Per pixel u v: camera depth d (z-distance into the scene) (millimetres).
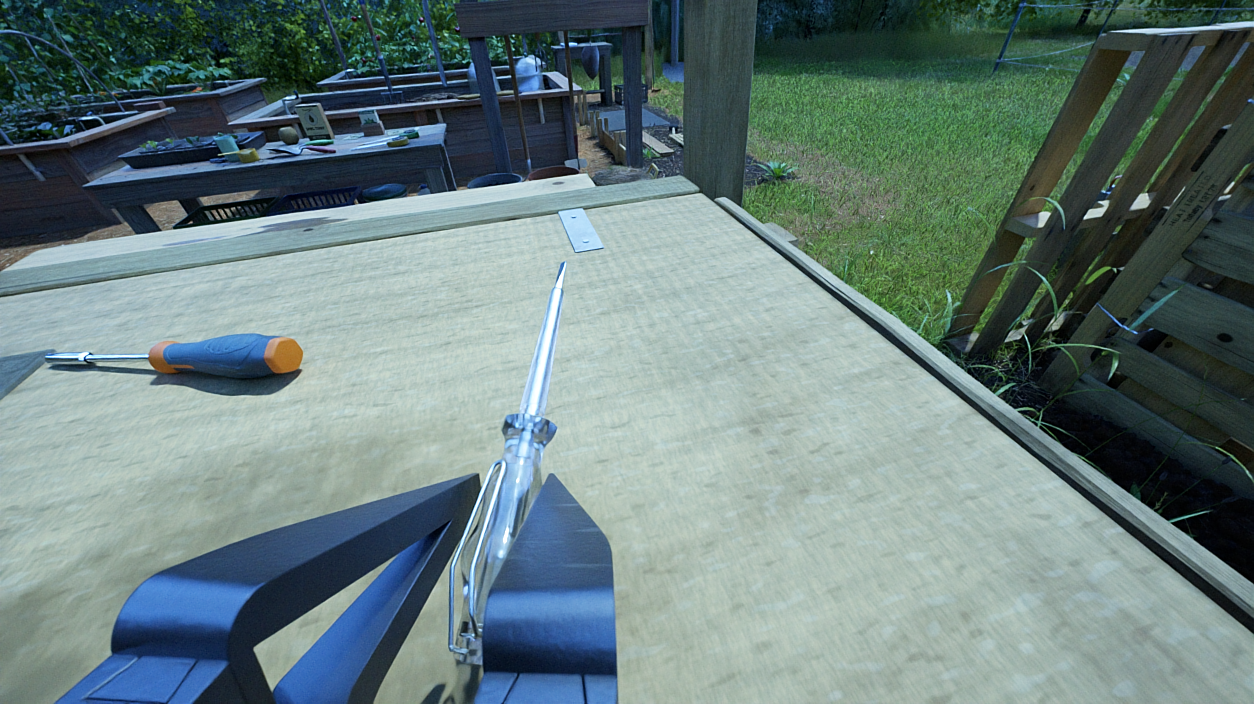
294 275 447
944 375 340
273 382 315
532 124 3658
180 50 7202
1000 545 200
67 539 223
